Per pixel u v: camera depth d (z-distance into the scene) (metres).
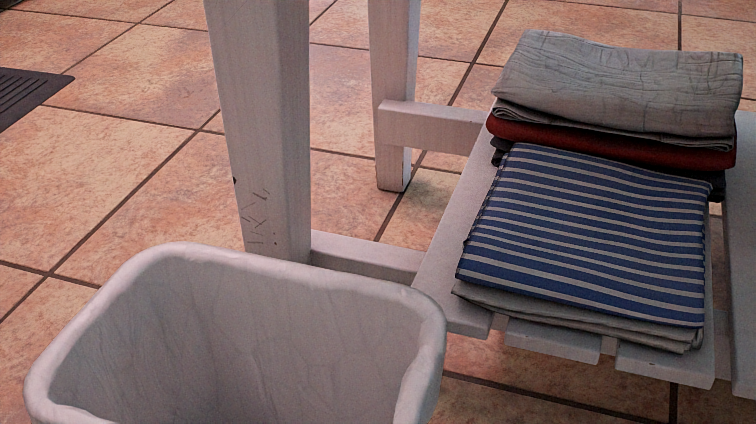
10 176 1.293
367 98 1.497
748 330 0.679
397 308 0.573
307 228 0.798
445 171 1.275
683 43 1.690
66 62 1.684
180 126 1.427
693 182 0.796
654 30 1.754
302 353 0.634
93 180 1.275
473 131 1.058
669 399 0.864
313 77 1.582
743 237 0.792
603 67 0.962
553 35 1.004
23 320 0.995
